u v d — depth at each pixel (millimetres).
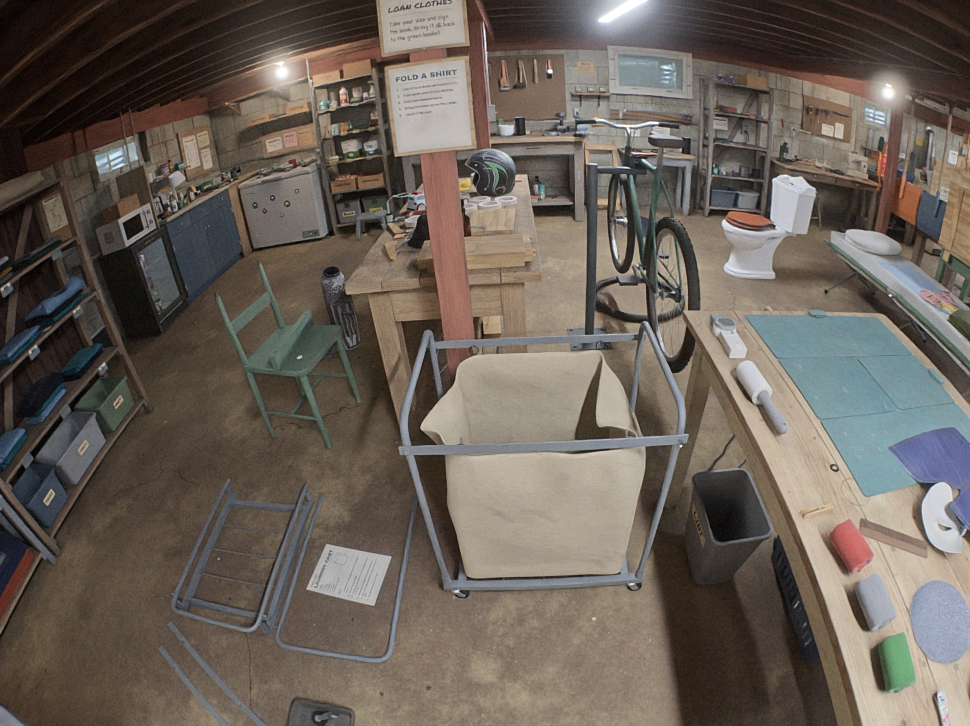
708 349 1121
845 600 530
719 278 3370
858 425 834
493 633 1354
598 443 1016
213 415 2367
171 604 1285
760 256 3275
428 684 1209
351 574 1553
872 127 4016
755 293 3148
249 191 4396
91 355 1951
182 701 1046
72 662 1034
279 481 1944
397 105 1061
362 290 1612
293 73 4124
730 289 3209
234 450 2121
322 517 1775
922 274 2372
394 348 1826
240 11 1597
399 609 1429
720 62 3939
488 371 1436
